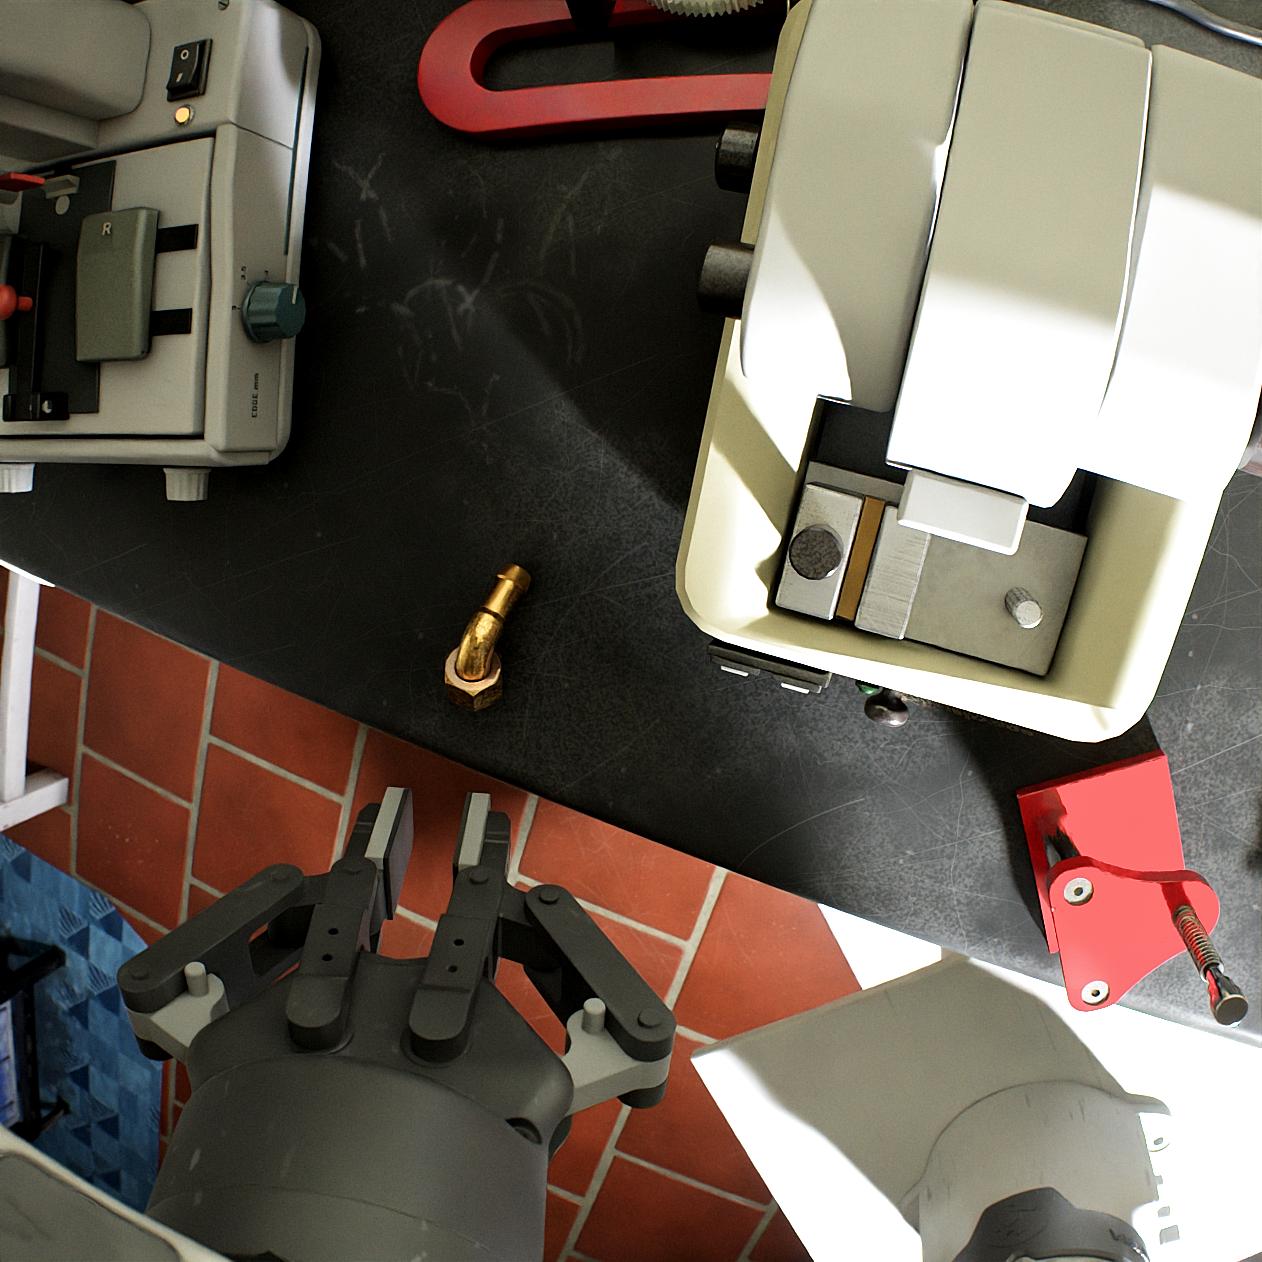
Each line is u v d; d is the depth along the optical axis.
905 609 0.285
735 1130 0.591
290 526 0.429
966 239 0.199
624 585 0.391
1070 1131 0.488
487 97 0.354
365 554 0.420
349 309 0.402
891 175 0.210
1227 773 0.336
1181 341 0.200
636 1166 1.397
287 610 0.437
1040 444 0.211
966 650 0.308
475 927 0.226
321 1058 0.161
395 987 0.214
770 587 0.304
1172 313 0.198
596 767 0.409
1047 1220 0.422
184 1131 0.154
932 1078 0.548
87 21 0.294
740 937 1.276
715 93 0.330
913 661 0.290
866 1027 0.553
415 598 0.417
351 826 1.415
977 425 0.214
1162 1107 0.507
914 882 0.380
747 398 0.281
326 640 0.434
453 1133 0.156
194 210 0.343
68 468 0.461
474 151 0.374
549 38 0.356
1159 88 0.192
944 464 0.232
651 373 0.372
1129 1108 0.508
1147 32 0.291
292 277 0.387
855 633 0.304
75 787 1.578
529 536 0.398
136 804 1.536
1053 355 0.198
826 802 0.384
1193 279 0.195
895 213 0.212
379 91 0.379
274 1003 0.204
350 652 0.431
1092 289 0.192
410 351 0.397
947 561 0.305
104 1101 1.742
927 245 0.215
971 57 0.198
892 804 0.377
